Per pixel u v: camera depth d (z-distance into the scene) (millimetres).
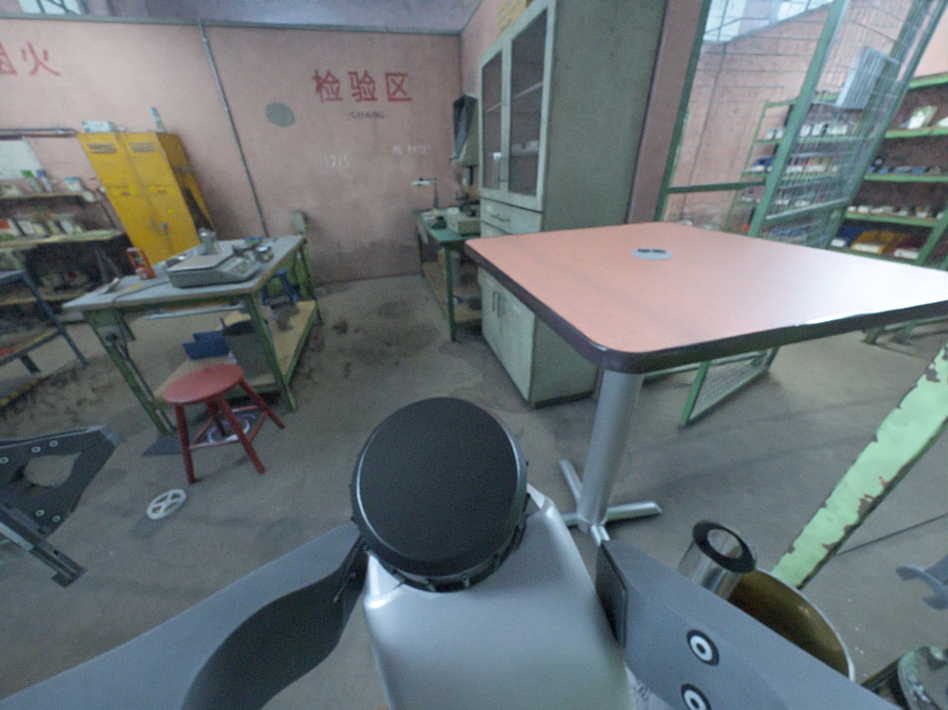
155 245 3200
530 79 1277
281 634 74
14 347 2097
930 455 1498
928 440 233
